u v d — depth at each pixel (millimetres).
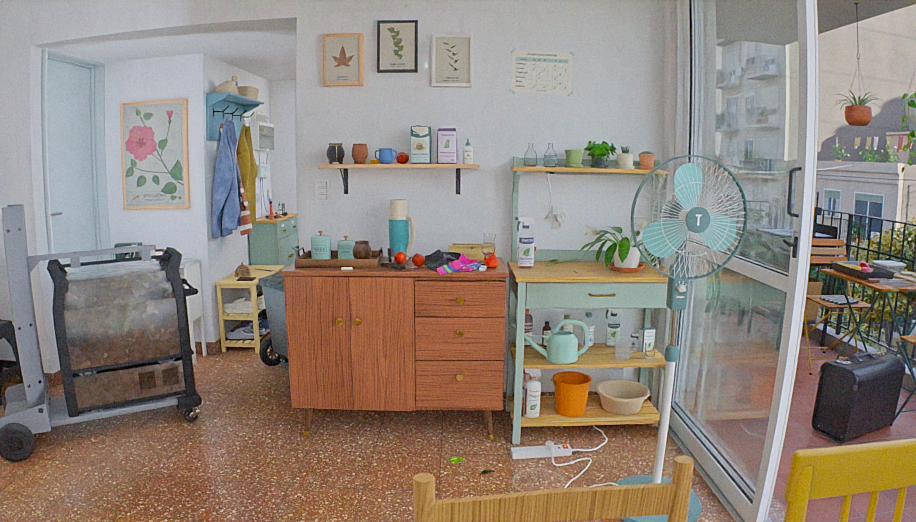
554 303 2496
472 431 2742
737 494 1971
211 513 1981
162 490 2103
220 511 2000
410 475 2329
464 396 2559
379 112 2777
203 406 2937
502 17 2695
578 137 2787
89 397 2439
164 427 2659
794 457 749
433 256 2568
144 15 2695
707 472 2257
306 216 2864
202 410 2886
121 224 3642
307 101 2770
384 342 2521
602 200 2837
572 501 753
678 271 1899
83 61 3247
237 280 3789
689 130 2547
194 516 1951
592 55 2720
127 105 3475
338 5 2691
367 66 2740
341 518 2008
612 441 2611
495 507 739
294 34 3081
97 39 2797
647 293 2485
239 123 4129
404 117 2780
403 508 2086
